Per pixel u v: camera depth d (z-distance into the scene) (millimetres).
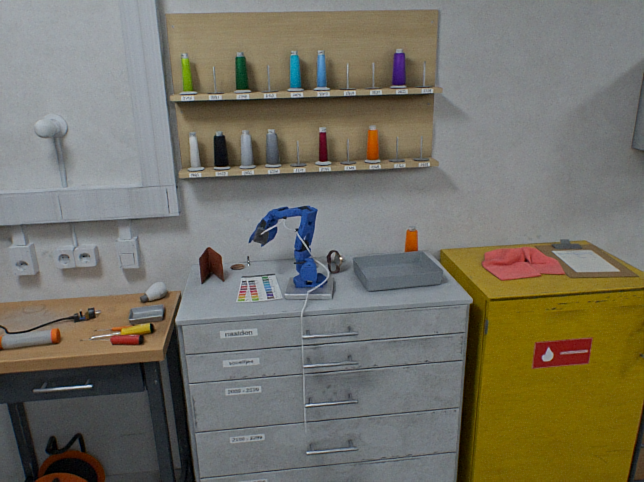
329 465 1782
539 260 1887
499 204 2060
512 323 1686
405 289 1719
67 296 1975
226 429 1693
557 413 1823
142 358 1596
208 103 1802
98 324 1752
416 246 1945
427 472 1839
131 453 2225
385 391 1712
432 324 1653
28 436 2062
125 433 2191
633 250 2195
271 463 1750
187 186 1897
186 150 1843
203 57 1754
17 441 2043
